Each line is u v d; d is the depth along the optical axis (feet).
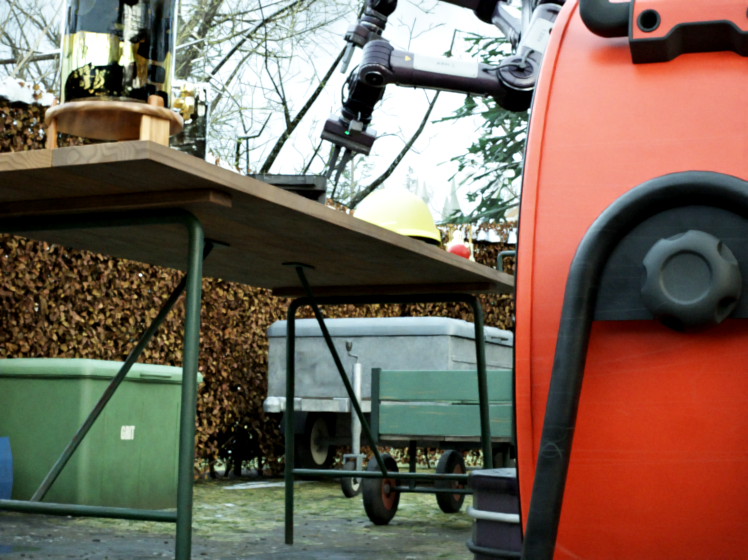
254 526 14.085
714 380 2.528
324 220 7.669
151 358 20.696
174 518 6.393
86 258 18.766
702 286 2.408
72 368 14.677
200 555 11.050
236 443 24.202
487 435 11.100
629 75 2.849
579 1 2.945
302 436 23.435
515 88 8.294
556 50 2.974
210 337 22.624
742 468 2.517
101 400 7.409
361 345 21.235
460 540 12.858
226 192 6.740
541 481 2.528
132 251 9.264
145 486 15.773
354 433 19.482
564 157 2.767
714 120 2.690
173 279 21.334
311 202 7.492
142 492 15.709
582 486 2.642
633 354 2.590
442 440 13.978
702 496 2.556
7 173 6.240
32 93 17.637
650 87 2.803
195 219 6.723
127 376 15.318
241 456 24.561
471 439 13.854
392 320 21.172
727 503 2.541
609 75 2.868
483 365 11.113
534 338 2.668
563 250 2.683
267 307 24.102
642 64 2.863
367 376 21.139
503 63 8.369
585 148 2.761
